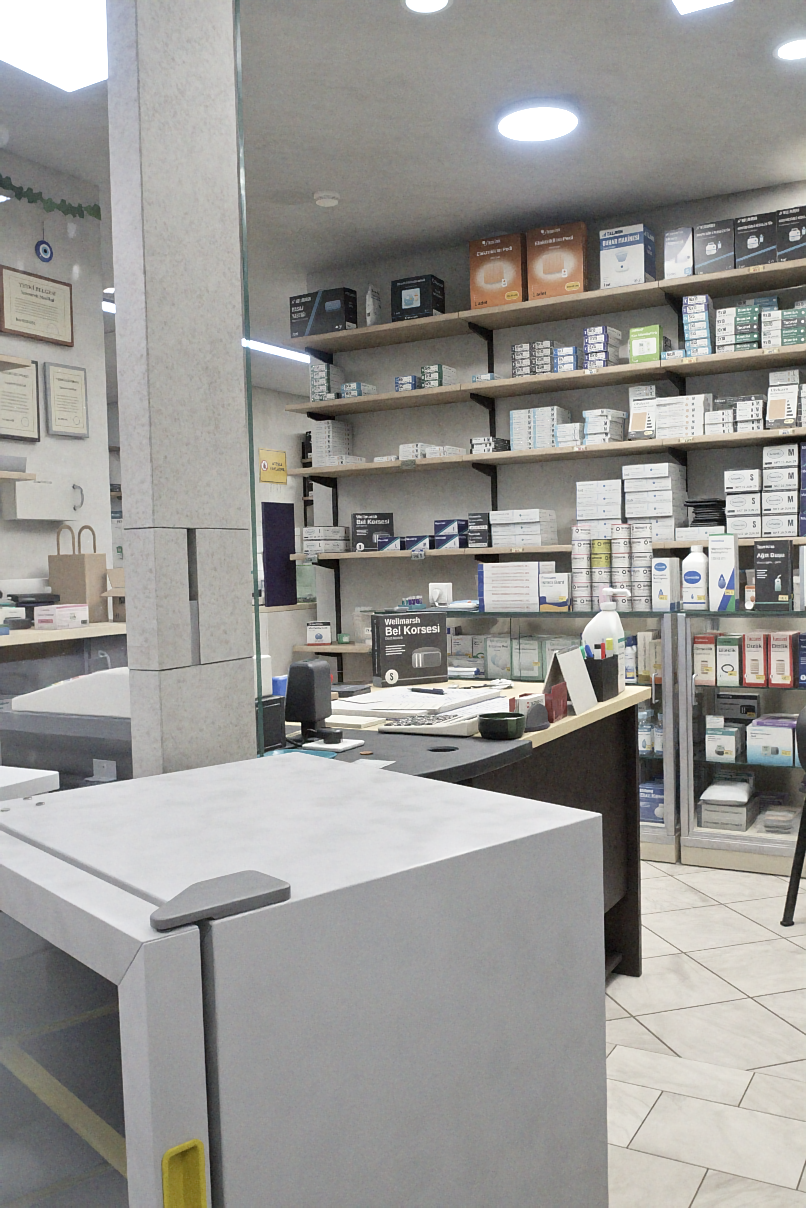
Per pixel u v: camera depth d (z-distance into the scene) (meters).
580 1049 0.935
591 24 3.018
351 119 3.632
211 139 1.305
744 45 3.164
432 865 0.815
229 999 0.697
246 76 3.284
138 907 0.723
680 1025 2.429
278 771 1.188
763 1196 1.765
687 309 4.279
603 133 3.811
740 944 2.924
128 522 1.235
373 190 4.339
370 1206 0.779
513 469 5.048
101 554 3.835
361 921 0.770
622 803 2.679
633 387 4.513
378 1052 0.782
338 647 5.186
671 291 4.392
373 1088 0.779
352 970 0.765
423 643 2.902
